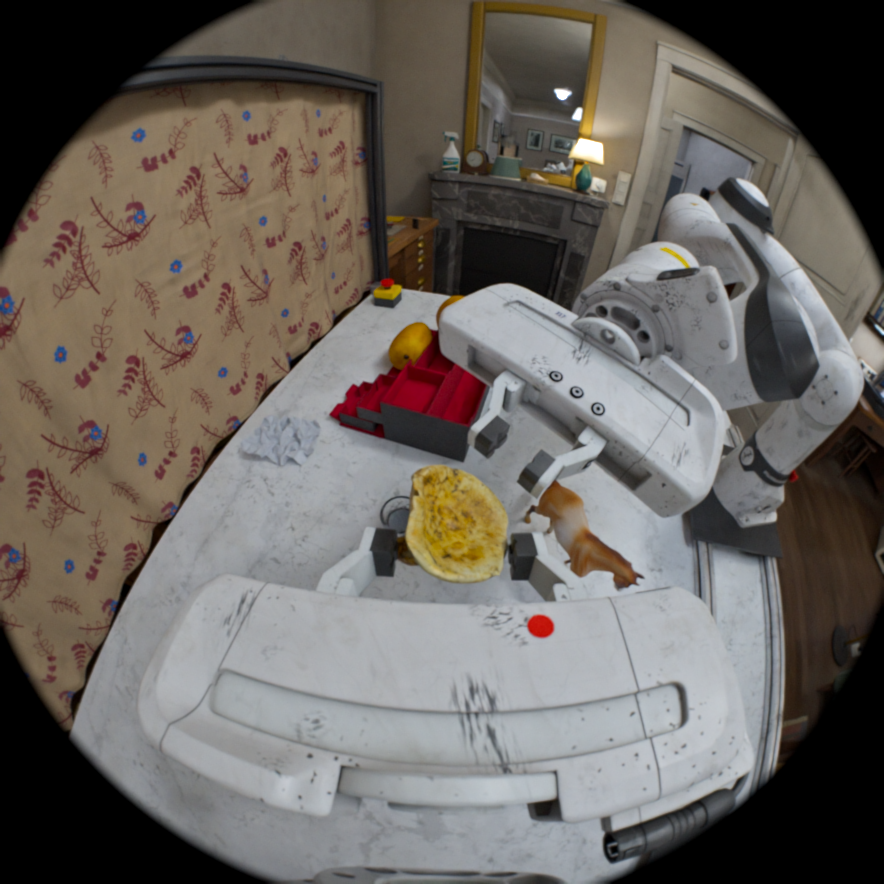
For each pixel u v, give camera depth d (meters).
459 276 2.062
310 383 0.724
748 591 0.401
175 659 0.062
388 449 0.607
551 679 0.072
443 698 0.069
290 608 0.092
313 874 0.136
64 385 0.236
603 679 0.069
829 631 0.705
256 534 0.479
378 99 0.547
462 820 0.221
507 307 0.207
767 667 0.291
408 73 1.164
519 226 1.648
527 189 1.426
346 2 0.603
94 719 0.195
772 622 0.333
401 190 1.856
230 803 0.191
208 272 0.433
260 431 0.615
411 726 0.063
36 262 0.144
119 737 0.196
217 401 0.559
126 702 0.244
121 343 0.318
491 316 0.199
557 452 0.616
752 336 0.160
